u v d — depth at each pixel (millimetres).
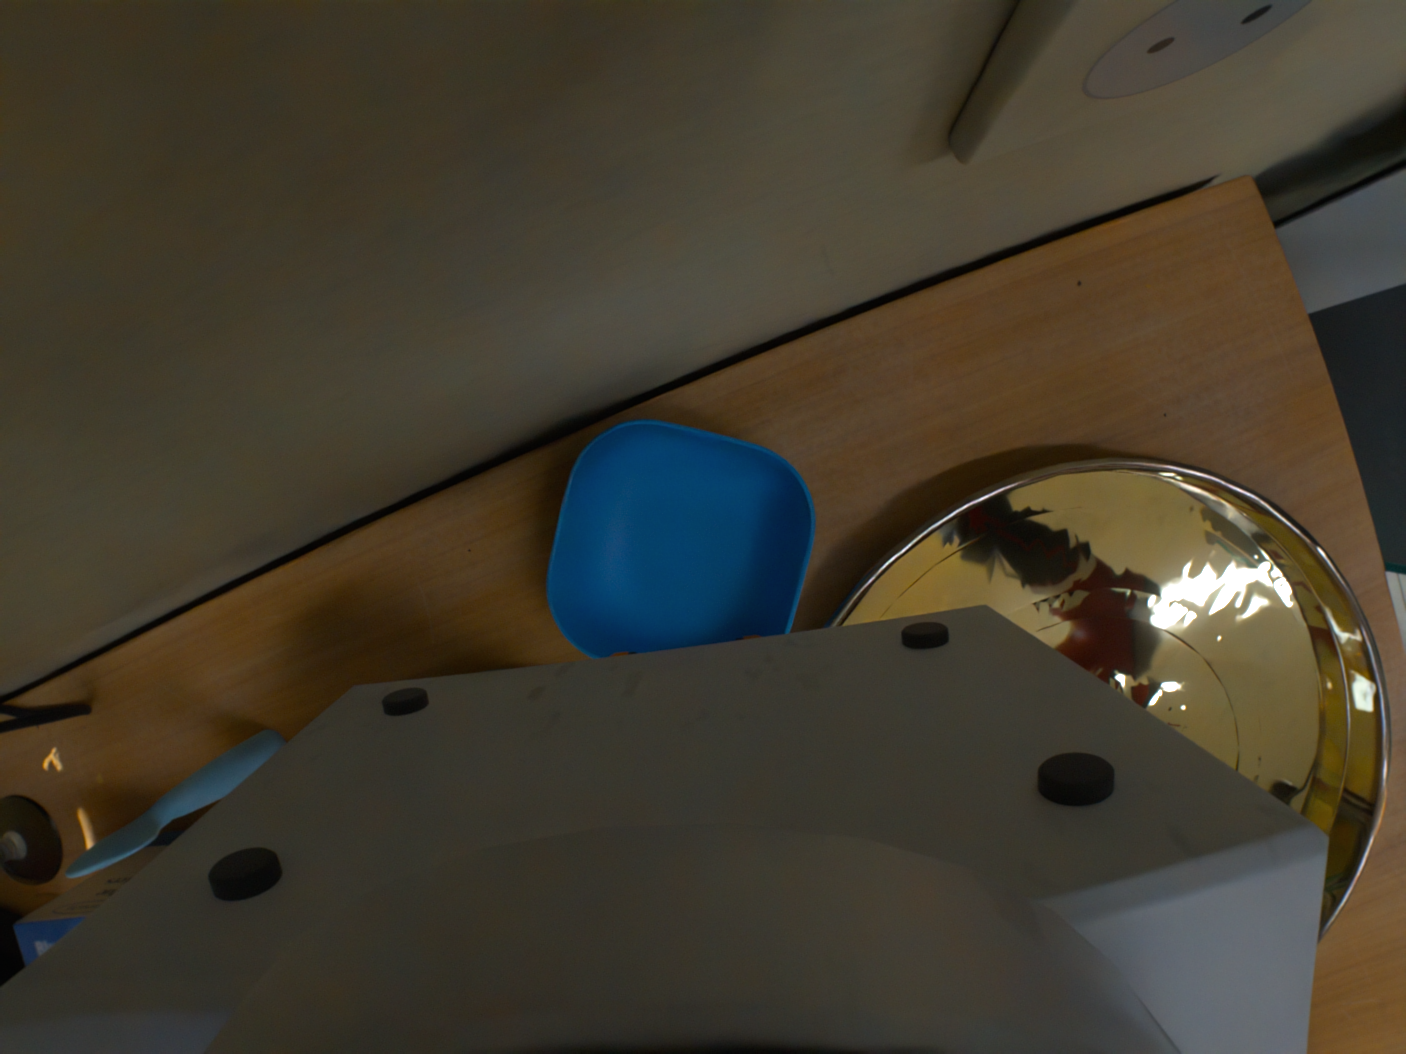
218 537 265
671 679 97
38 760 393
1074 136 192
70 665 415
